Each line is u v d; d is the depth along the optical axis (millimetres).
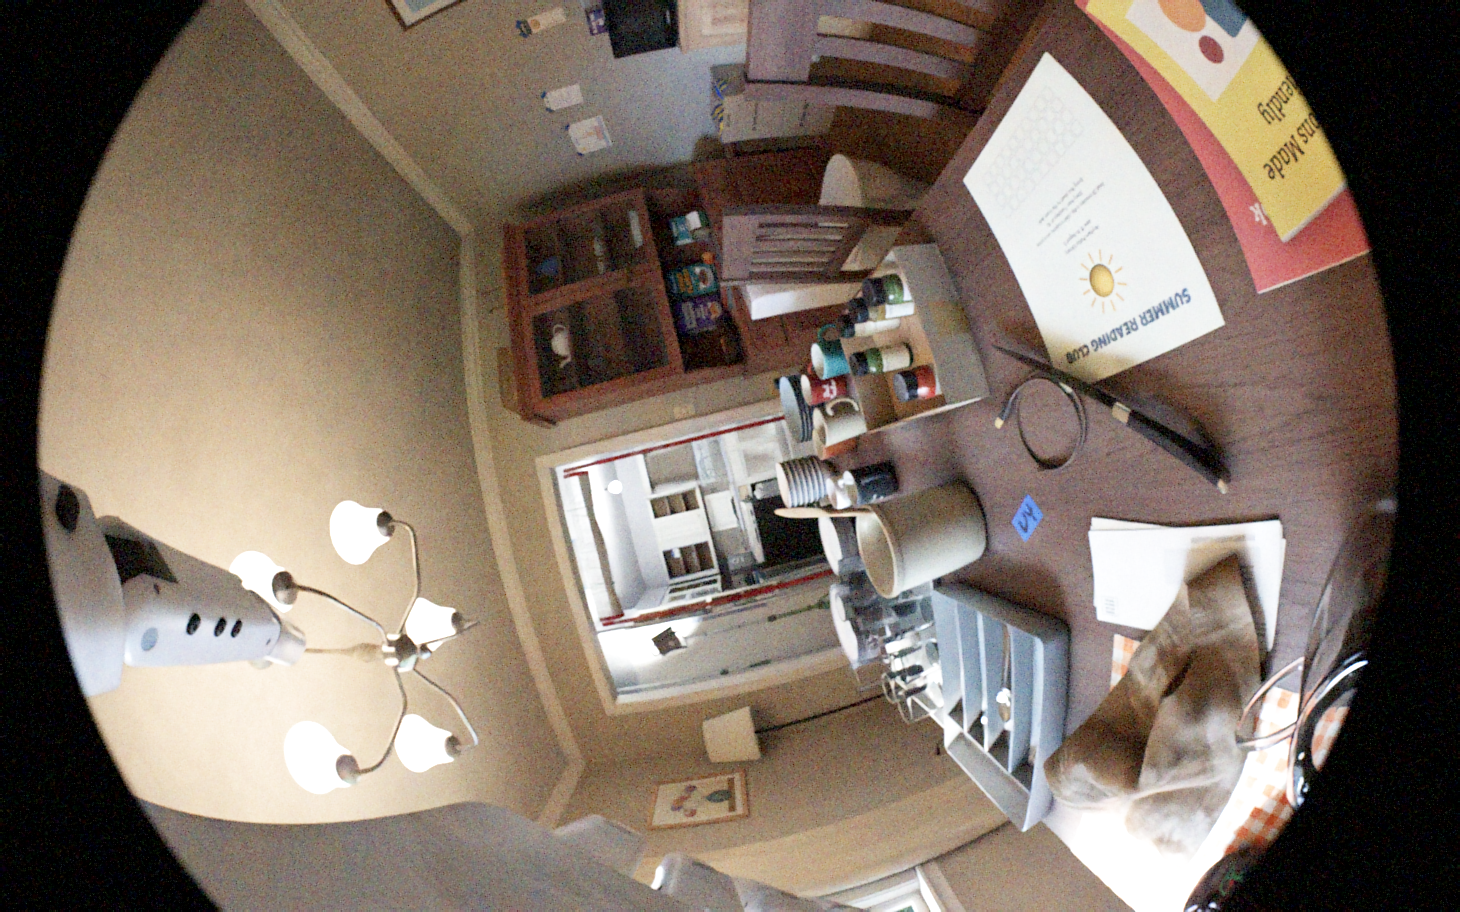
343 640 943
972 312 472
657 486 6410
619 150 2222
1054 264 305
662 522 6072
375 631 1118
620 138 2116
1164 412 217
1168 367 203
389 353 1571
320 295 1091
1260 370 107
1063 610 381
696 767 2034
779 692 2248
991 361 462
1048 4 392
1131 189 178
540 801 1632
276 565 752
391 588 1291
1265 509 110
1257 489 119
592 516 2597
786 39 360
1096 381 295
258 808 270
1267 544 104
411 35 858
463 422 2208
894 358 649
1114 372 268
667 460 6436
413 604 631
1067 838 274
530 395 2025
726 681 2303
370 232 1404
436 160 1719
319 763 324
